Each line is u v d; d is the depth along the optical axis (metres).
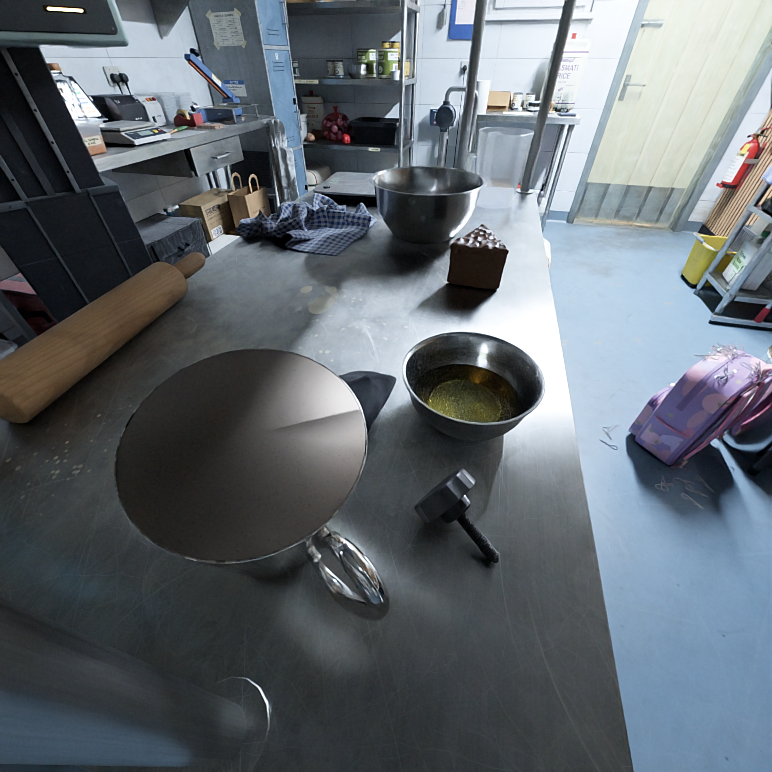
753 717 0.853
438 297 0.538
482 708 0.198
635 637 0.971
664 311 2.226
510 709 0.198
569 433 0.343
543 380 0.318
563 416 0.360
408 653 0.216
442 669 0.210
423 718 0.195
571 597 0.239
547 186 3.214
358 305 0.521
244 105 2.053
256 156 2.585
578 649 0.218
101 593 0.240
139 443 0.150
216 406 0.166
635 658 0.937
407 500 0.291
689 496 1.284
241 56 2.262
